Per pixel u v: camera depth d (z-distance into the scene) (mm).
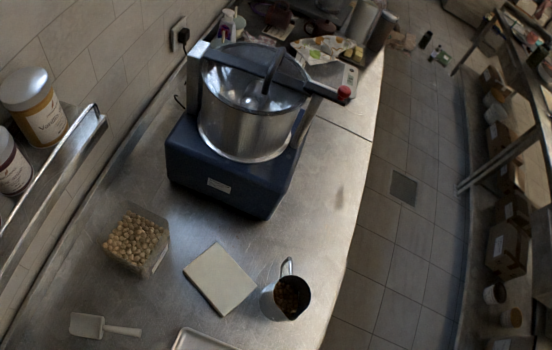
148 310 766
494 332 1354
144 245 724
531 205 1405
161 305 770
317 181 885
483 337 1350
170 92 978
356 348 1561
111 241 728
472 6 2557
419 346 1545
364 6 971
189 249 817
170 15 758
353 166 905
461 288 1653
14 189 413
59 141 411
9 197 425
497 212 1600
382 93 2205
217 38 1053
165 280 791
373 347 1558
